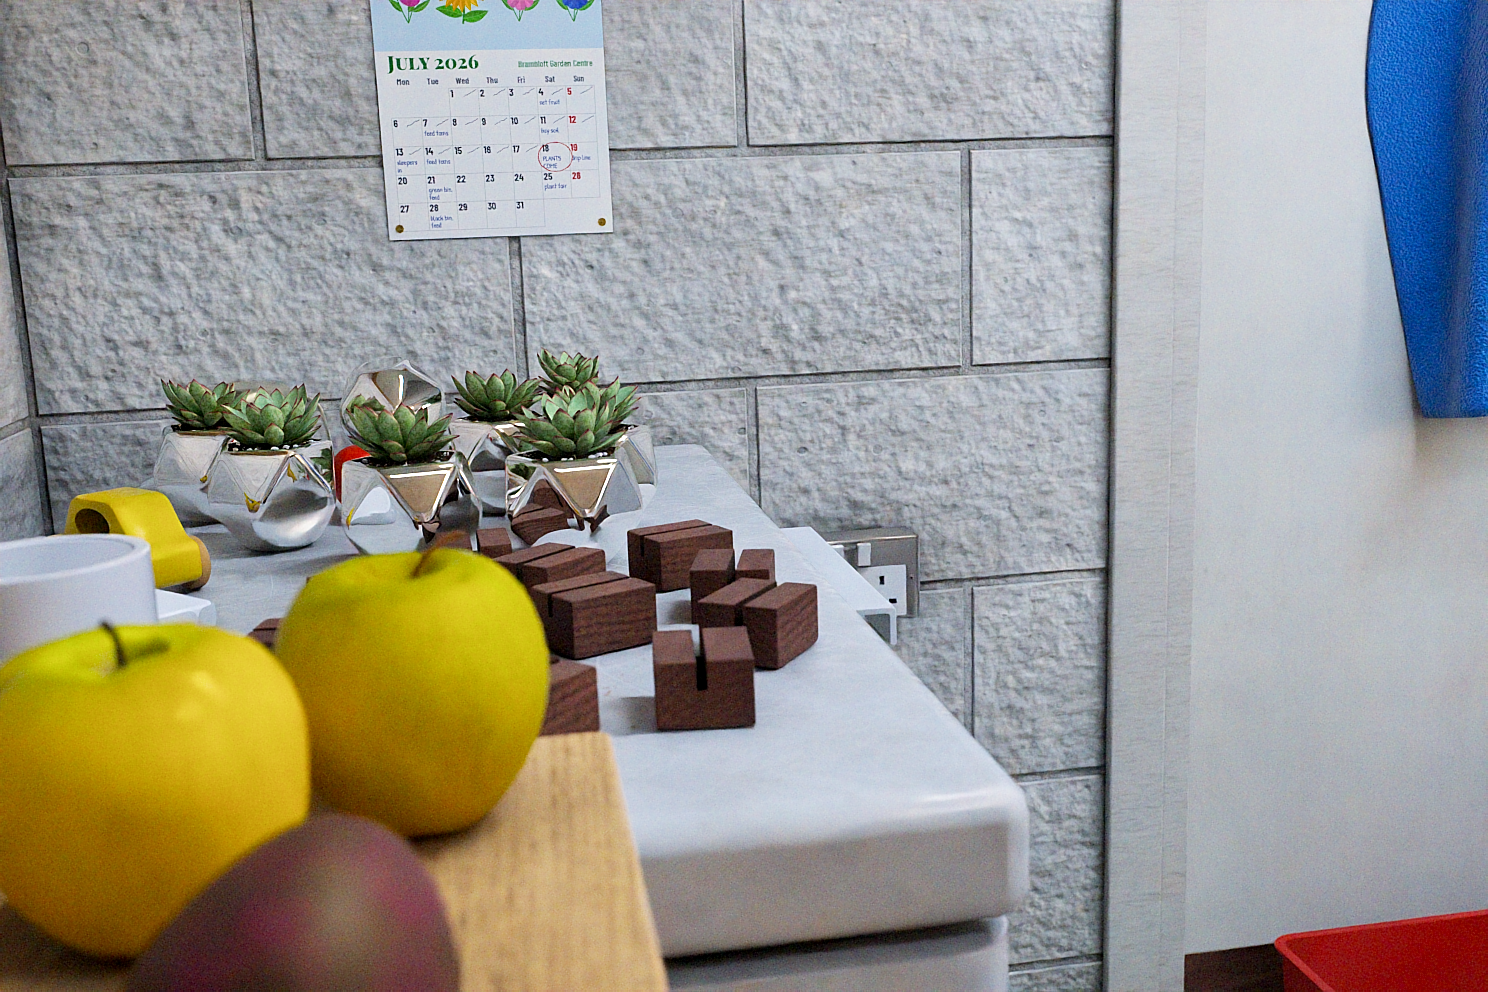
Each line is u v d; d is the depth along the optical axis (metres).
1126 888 1.627
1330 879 1.725
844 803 0.550
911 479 1.510
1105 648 1.585
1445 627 1.688
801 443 1.483
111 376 1.357
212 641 0.338
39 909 0.319
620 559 0.946
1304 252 1.571
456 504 0.910
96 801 0.307
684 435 1.461
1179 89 1.470
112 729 0.310
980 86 1.447
